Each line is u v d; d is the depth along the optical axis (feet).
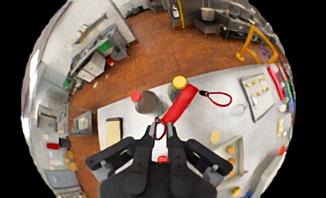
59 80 6.700
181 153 0.200
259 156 0.680
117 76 6.664
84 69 6.027
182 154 0.197
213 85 1.525
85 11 1.736
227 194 0.676
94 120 6.306
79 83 7.599
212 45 4.942
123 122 1.890
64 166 4.579
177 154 0.198
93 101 6.967
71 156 5.981
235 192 0.524
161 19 8.060
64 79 7.254
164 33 6.700
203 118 1.443
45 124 7.823
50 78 4.986
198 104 1.533
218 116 1.361
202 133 1.381
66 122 3.273
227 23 2.901
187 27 6.086
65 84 6.805
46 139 3.356
